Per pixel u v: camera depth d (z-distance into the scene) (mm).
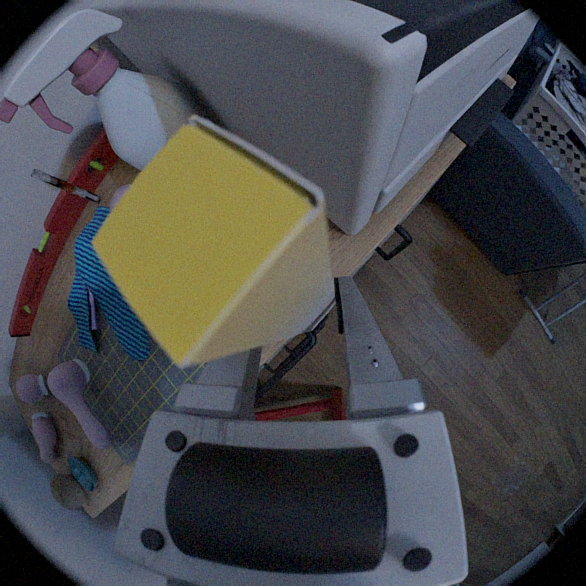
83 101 225
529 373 888
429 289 994
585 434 748
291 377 1067
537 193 455
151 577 429
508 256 776
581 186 415
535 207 496
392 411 70
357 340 98
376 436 56
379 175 132
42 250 307
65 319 324
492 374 927
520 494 820
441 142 210
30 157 210
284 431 61
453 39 55
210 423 64
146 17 80
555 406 835
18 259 292
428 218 1003
